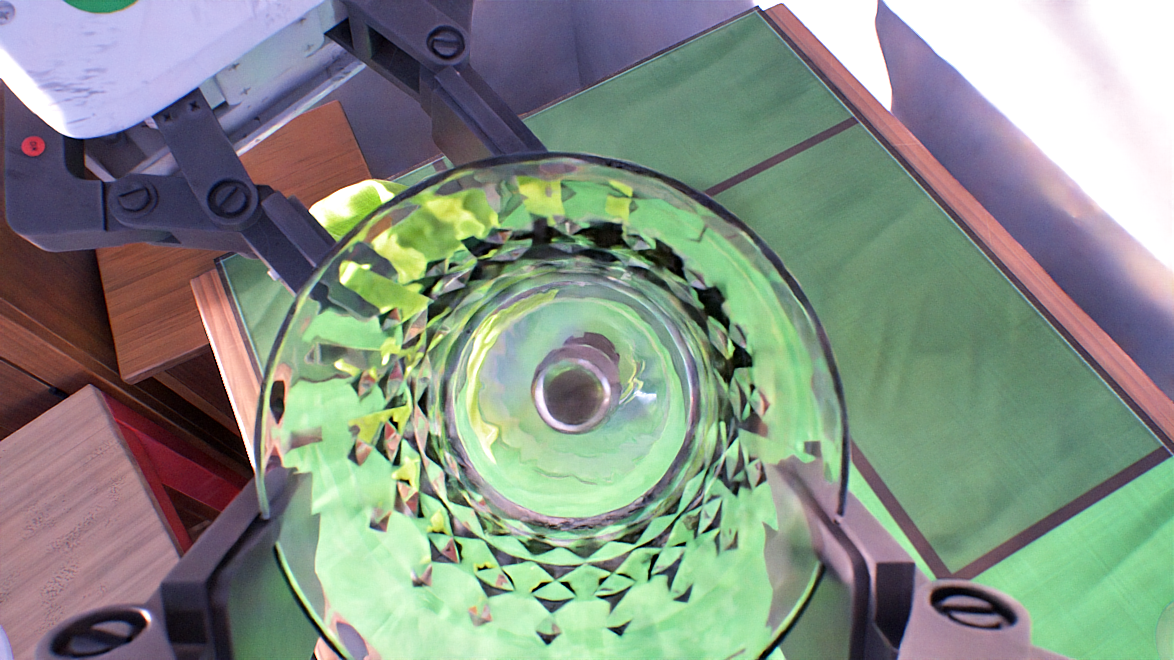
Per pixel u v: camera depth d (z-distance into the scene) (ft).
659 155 1.875
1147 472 1.452
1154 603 1.354
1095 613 1.355
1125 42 1.557
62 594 2.090
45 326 2.333
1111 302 1.900
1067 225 1.912
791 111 1.899
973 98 1.998
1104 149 1.717
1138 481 1.446
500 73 4.662
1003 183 2.042
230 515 0.364
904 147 1.827
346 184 2.687
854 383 1.579
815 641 0.373
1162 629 1.294
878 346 1.609
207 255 2.605
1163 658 1.284
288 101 0.736
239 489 3.081
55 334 2.372
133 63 0.564
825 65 1.958
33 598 2.092
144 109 0.572
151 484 2.296
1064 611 1.361
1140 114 1.600
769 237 1.748
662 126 1.914
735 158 1.852
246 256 0.654
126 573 2.100
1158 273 1.739
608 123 1.933
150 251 2.634
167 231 0.615
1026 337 1.590
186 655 0.305
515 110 4.968
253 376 1.711
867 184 1.787
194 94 0.590
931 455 1.501
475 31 4.332
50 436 2.302
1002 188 2.054
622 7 3.819
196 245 0.627
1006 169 2.009
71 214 0.581
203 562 0.322
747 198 1.799
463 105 0.617
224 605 0.315
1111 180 1.738
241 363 1.728
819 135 1.860
